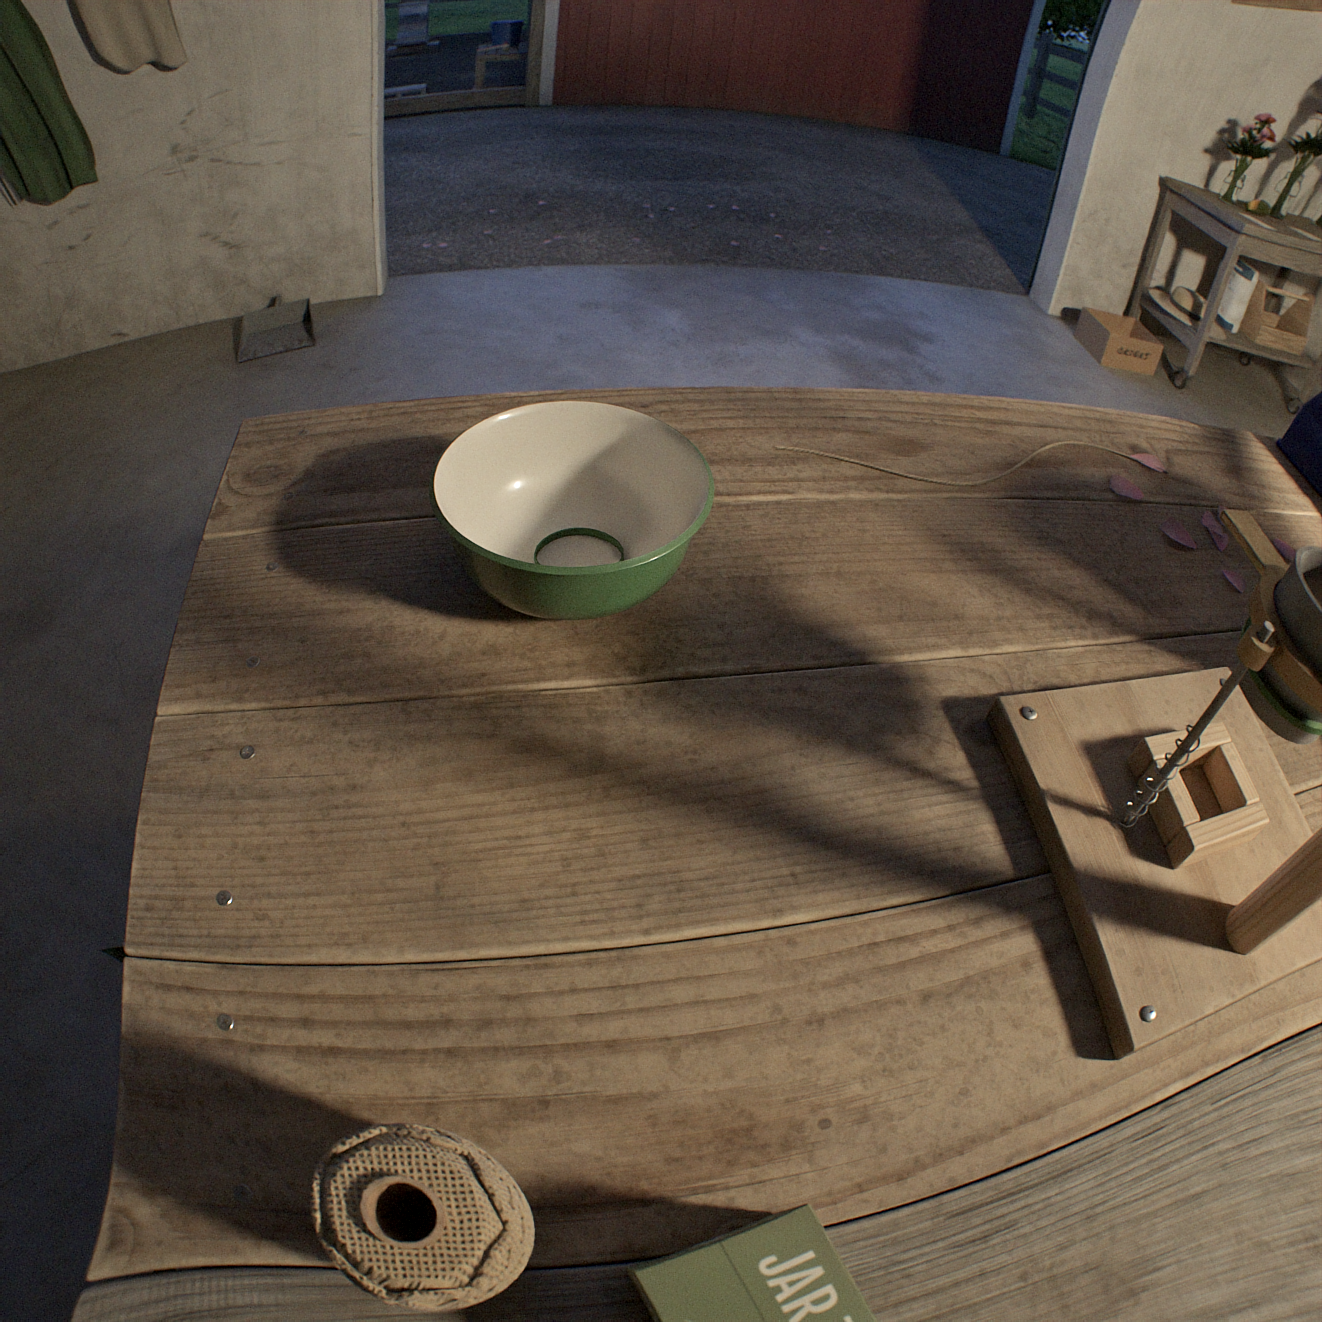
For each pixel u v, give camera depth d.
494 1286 0.198
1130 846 0.380
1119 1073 0.314
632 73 4.759
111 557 1.731
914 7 4.446
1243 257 2.858
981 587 0.523
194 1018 0.301
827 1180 0.286
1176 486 0.643
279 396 2.197
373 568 0.490
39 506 1.846
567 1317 0.238
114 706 1.457
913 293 2.981
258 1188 0.255
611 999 0.337
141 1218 0.236
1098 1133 0.294
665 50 4.641
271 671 0.433
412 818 0.385
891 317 2.796
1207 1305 0.243
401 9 7.083
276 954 0.330
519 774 0.406
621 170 3.740
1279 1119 0.291
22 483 1.912
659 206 3.372
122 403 2.183
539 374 2.319
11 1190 0.851
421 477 0.549
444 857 0.373
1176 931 0.346
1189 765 0.410
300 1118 0.281
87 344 2.417
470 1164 0.219
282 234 2.369
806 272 2.987
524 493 0.512
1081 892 0.362
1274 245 2.277
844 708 0.449
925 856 0.393
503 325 2.509
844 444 0.613
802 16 4.494
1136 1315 0.240
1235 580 0.563
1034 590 0.527
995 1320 0.239
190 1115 0.270
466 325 2.501
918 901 0.380
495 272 2.786
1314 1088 0.300
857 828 0.401
